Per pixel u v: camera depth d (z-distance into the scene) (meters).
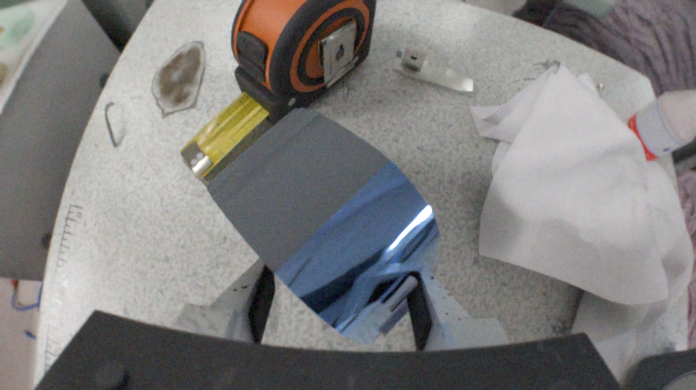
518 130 0.175
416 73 0.210
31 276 0.274
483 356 0.054
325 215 0.081
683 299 0.179
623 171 0.108
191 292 0.164
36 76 0.248
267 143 0.100
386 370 0.052
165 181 0.181
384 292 0.090
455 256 0.180
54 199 0.316
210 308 0.073
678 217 0.131
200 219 0.176
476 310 0.172
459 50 0.225
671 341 0.168
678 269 0.135
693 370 0.113
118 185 0.177
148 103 0.196
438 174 0.194
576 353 0.052
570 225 0.124
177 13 0.223
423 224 0.090
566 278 0.137
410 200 0.086
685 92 0.156
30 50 0.233
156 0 0.229
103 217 0.171
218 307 0.079
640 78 0.247
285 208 0.083
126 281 0.161
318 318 0.166
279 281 0.170
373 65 0.214
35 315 0.760
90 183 0.176
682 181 0.301
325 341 0.162
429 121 0.204
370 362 0.053
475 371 0.051
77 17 0.284
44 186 0.295
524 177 0.155
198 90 0.200
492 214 0.165
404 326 0.167
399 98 0.207
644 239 0.095
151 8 0.225
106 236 0.167
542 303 0.175
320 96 0.204
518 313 0.172
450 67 0.219
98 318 0.051
